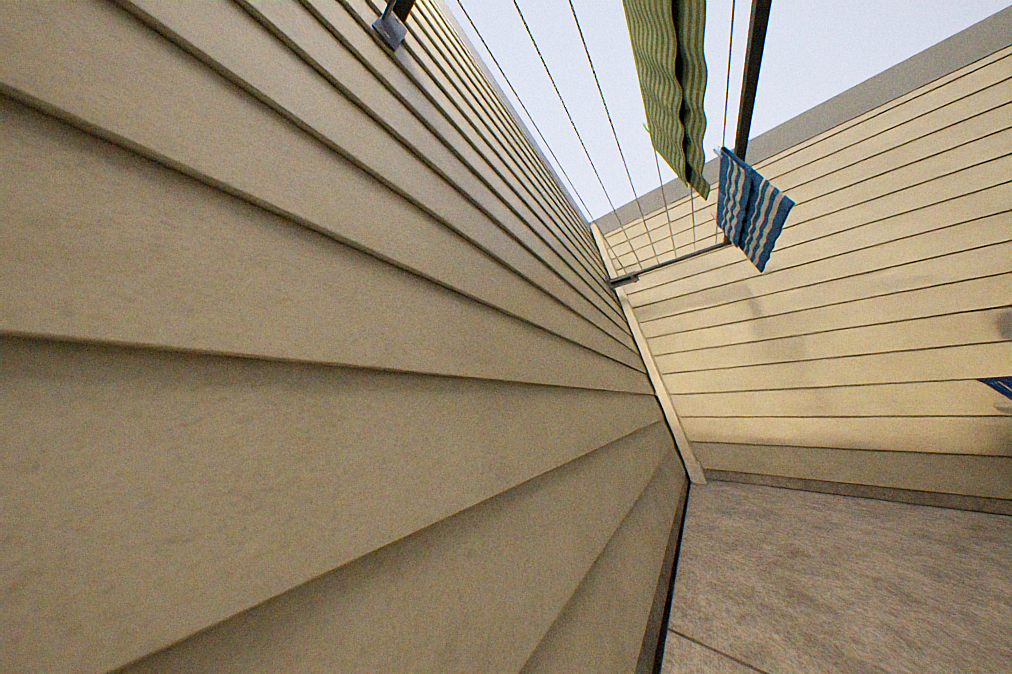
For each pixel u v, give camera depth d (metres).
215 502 0.116
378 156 0.303
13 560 0.081
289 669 0.115
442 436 0.224
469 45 1.032
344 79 0.307
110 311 0.112
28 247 0.104
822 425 0.994
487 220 0.499
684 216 1.672
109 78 0.143
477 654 0.175
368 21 0.418
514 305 0.432
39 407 0.095
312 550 0.132
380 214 0.271
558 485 0.337
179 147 0.154
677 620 0.417
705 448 1.198
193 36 0.186
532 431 0.333
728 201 0.863
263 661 0.111
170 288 0.130
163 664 0.095
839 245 1.138
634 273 1.445
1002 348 0.812
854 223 1.130
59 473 0.092
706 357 1.320
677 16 0.347
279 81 0.233
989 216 0.914
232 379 0.138
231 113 0.191
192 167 0.155
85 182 0.124
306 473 0.144
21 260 0.101
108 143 0.137
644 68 0.522
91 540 0.091
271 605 0.120
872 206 1.115
